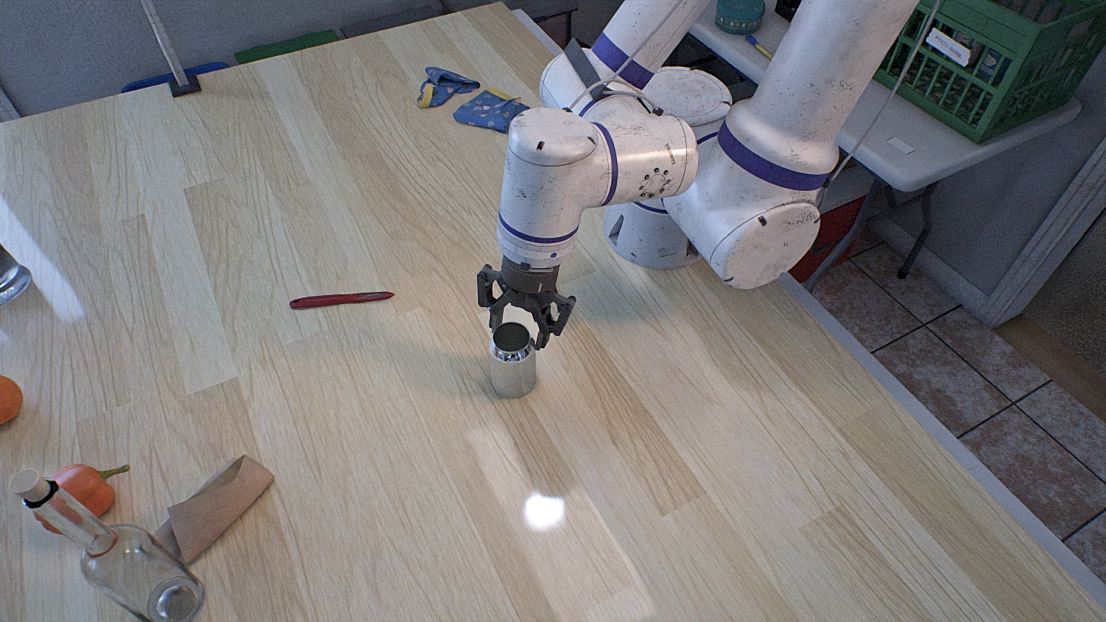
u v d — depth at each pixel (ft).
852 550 2.961
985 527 3.031
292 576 2.872
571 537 2.987
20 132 4.782
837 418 3.377
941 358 6.983
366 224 4.223
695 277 3.965
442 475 3.168
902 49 6.036
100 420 3.337
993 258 6.947
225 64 6.844
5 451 3.227
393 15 7.385
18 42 6.083
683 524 3.028
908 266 7.523
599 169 2.608
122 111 4.948
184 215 4.261
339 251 4.075
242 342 3.643
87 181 4.458
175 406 3.390
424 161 4.615
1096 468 6.217
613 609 2.799
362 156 4.643
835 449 3.269
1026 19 4.620
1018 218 6.564
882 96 5.652
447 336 3.679
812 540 2.987
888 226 7.914
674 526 3.022
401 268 3.991
